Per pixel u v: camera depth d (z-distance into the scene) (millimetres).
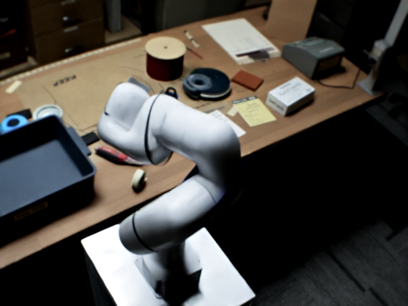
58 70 1570
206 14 3260
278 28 1804
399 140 2856
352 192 2526
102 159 1329
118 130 774
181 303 1075
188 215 677
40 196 1102
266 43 1799
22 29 2778
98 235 1165
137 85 865
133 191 1268
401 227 2410
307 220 2370
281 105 1509
